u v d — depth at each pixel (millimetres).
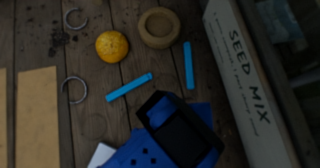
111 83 390
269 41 246
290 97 225
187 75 384
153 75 393
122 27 427
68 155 352
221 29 324
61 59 408
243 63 274
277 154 236
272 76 233
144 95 381
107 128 365
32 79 395
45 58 410
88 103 379
